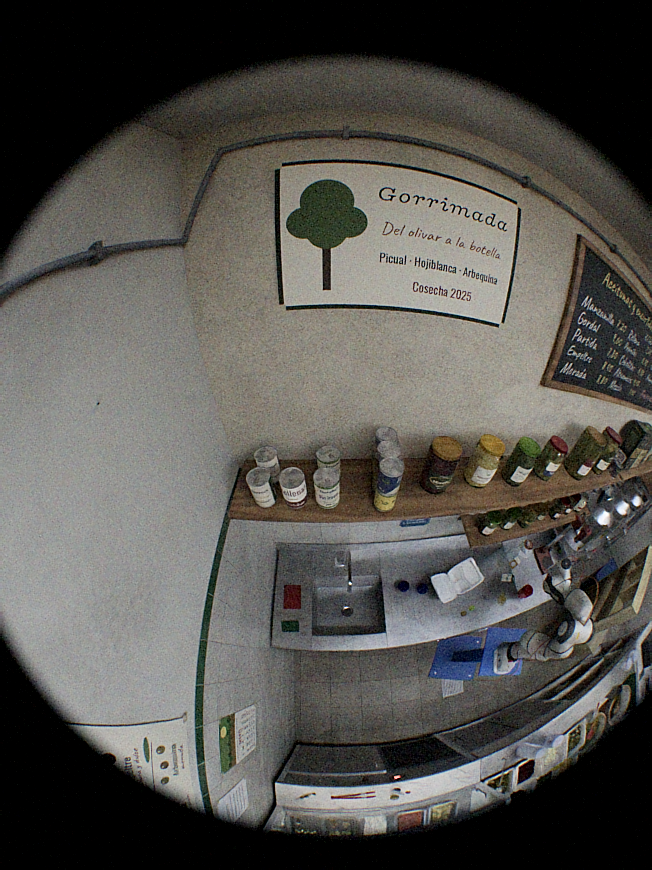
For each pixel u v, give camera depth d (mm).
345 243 426
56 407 160
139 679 184
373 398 728
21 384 89
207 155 201
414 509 737
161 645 295
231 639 620
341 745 872
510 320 535
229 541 770
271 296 511
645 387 579
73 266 115
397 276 481
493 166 212
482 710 964
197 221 337
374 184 317
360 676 1402
